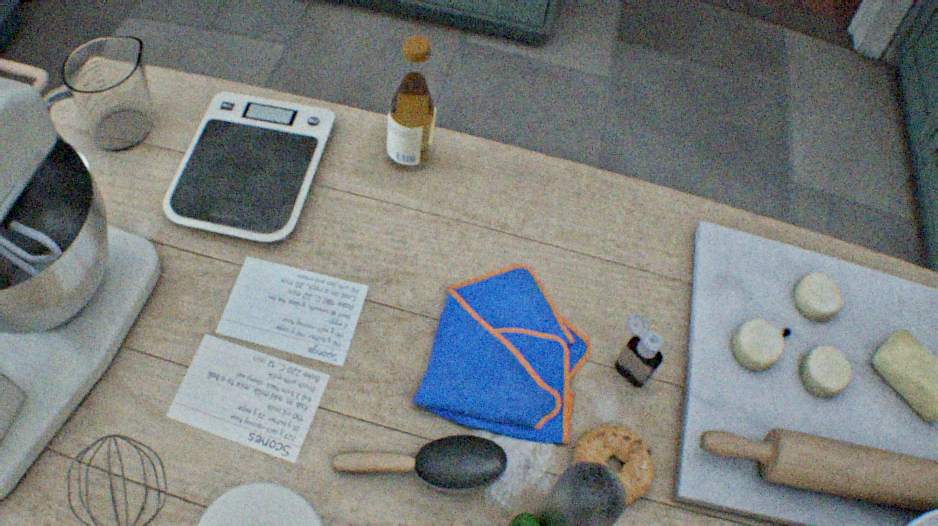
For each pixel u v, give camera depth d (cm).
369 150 101.8
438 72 230.7
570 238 94.8
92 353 83.1
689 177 211.1
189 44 238.0
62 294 74.0
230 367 86.3
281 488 64.5
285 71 231.2
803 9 252.5
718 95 228.2
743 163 214.2
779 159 215.3
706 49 238.7
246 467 80.6
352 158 101.1
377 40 237.9
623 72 231.9
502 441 81.9
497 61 233.5
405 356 86.9
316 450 81.5
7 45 241.0
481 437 78.2
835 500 75.3
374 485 79.6
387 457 78.2
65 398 80.6
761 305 87.5
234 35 240.0
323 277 92.0
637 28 242.8
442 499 78.8
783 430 74.2
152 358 86.9
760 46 240.8
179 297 90.8
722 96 228.0
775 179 211.4
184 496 78.9
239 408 83.8
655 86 229.2
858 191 209.8
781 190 209.3
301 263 93.1
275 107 103.0
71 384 81.2
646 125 220.8
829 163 215.1
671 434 81.9
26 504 78.2
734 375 83.0
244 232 92.9
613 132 219.2
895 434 78.8
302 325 88.9
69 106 106.7
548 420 82.3
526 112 222.7
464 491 75.4
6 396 76.1
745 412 80.8
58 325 84.4
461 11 231.1
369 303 90.3
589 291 91.0
